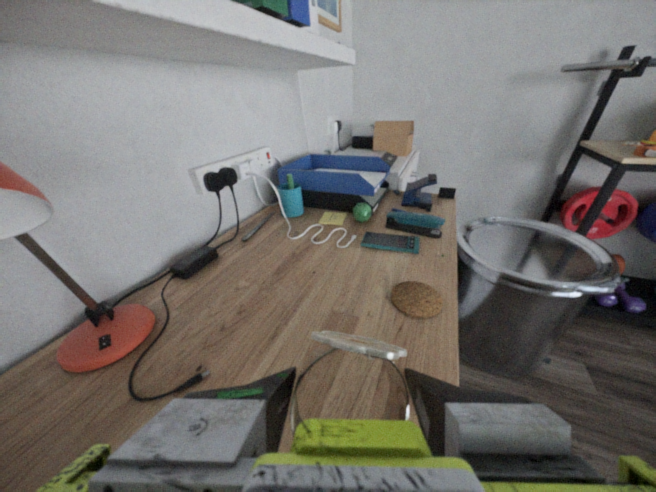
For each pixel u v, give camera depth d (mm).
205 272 566
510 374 1036
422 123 1446
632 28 990
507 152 1363
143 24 289
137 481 63
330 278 528
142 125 499
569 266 844
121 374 360
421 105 1401
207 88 616
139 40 360
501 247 962
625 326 1251
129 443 74
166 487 63
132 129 485
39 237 394
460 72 1262
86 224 445
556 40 1083
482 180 1483
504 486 71
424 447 60
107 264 486
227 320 440
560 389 1006
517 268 847
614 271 774
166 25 297
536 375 1059
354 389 327
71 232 428
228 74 666
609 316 1191
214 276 552
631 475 77
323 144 1267
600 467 798
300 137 1053
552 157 1300
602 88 1103
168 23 290
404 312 433
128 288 529
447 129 1414
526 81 1187
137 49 417
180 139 576
